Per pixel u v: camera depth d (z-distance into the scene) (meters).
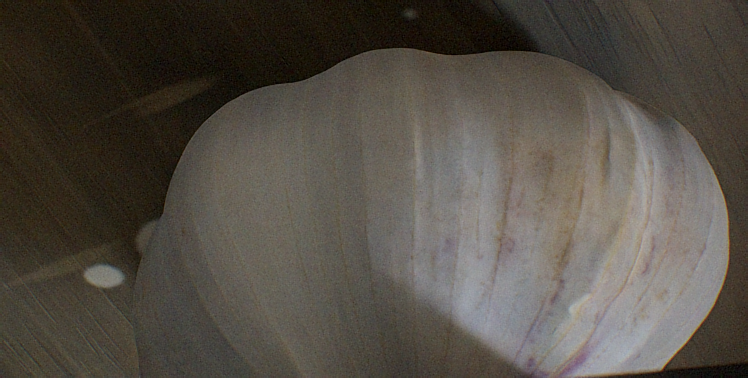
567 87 0.154
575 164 0.148
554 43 0.178
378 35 0.179
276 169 0.151
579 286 0.146
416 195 0.144
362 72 0.156
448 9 0.176
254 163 0.152
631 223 0.148
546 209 0.146
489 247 0.145
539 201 0.146
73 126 0.189
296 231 0.148
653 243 0.151
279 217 0.149
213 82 0.184
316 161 0.150
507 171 0.147
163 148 0.190
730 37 0.176
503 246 0.145
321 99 0.155
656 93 0.180
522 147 0.149
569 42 0.177
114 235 0.198
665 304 0.152
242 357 0.150
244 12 0.178
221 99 0.185
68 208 0.196
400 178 0.145
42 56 0.184
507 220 0.146
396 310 0.143
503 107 0.152
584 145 0.149
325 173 0.148
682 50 0.177
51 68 0.185
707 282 0.155
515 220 0.146
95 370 0.211
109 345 0.208
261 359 0.149
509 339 0.145
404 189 0.145
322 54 0.181
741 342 0.200
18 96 0.187
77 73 0.185
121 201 0.195
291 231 0.148
